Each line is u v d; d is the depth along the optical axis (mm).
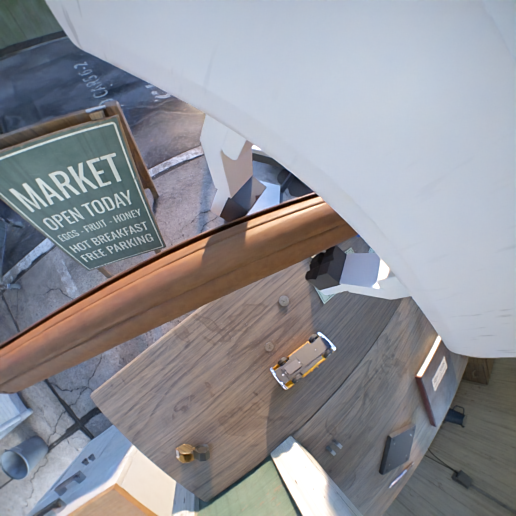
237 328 339
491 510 468
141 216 756
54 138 320
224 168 54
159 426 272
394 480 388
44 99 990
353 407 381
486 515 467
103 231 715
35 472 650
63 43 1085
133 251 936
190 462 272
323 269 82
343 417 369
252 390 328
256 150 445
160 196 1225
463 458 792
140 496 345
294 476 235
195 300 61
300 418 343
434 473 856
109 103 350
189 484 261
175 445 272
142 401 272
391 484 380
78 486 372
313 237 66
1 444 609
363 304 426
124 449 499
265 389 335
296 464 257
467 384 1202
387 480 382
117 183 559
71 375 884
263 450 313
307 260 398
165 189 1241
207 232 66
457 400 1173
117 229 750
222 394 313
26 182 359
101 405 249
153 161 1242
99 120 351
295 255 67
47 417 769
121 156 481
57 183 427
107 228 714
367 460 372
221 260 59
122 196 618
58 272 950
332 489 182
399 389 430
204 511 244
